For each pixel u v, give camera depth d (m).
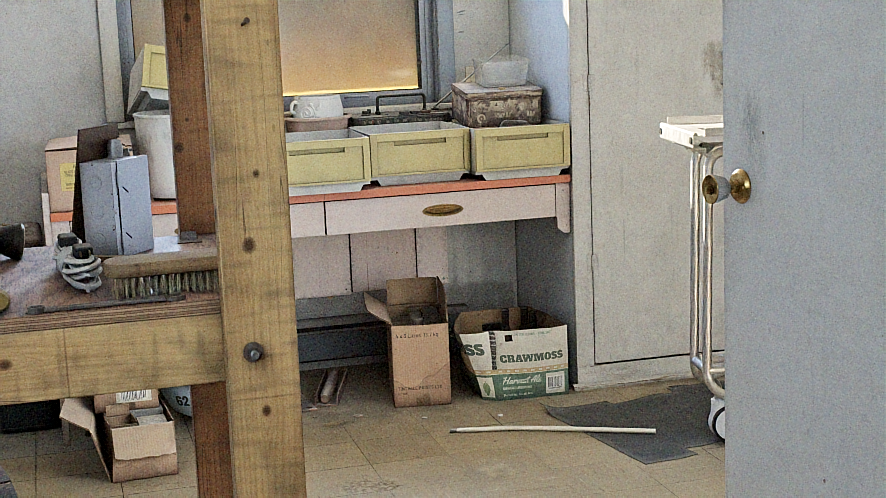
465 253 5.282
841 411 2.504
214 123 1.749
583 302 4.760
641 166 4.737
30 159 4.831
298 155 4.424
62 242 2.011
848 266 2.445
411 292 4.941
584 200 4.704
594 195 4.710
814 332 2.552
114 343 1.798
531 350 4.673
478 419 4.518
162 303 1.807
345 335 5.144
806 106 2.506
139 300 1.810
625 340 4.821
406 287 4.938
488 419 4.514
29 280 1.992
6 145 4.804
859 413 2.458
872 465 2.441
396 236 5.181
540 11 4.845
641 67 4.682
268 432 1.828
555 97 4.774
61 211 4.309
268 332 1.808
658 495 3.788
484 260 5.305
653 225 4.782
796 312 2.595
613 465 4.037
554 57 4.751
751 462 2.780
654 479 3.911
